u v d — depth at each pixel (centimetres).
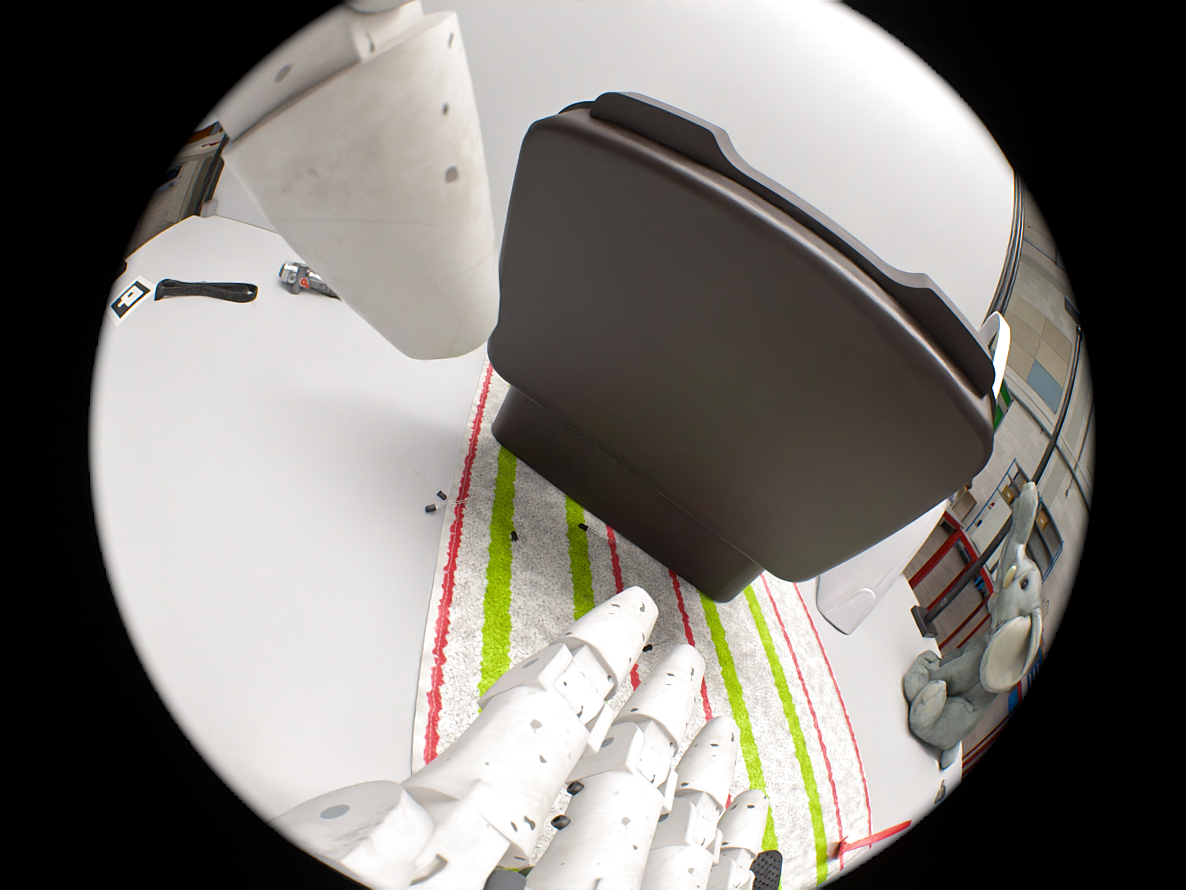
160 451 14.6
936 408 11.7
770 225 12.0
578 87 37.7
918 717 25.3
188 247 28.9
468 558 23.4
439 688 16.3
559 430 30.5
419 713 14.8
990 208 37.8
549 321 20.3
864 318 11.8
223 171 34.1
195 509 14.8
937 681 26.8
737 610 31.0
